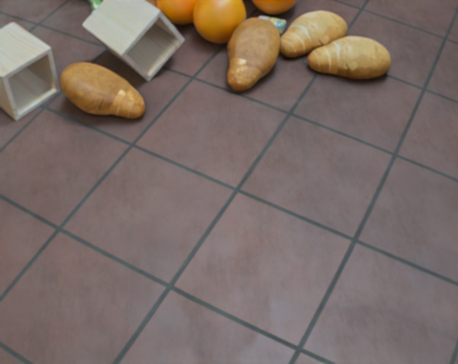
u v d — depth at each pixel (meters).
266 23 0.834
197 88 0.828
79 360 0.565
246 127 0.779
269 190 0.710
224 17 0.837
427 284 0.626
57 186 0.710
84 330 0.587
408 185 0.718
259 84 0.835
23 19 0.945
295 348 0.579
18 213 0.682
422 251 0.655
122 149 0.751
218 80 0.839
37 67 0.817
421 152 0.755
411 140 0.769
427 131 0.781
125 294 0.616
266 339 0.585
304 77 0.847
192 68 0.856
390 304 0.611
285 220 0.682
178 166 0.733
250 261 0.646
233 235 0.668
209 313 0.604
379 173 0.730
